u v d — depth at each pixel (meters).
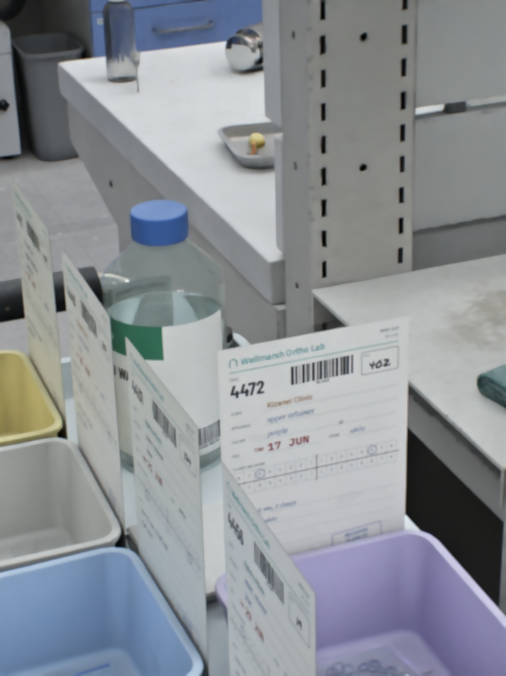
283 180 1.201
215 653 0.771
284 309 1.245
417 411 1.105
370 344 0.711
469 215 1.280
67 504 0.861
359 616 0.765
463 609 0.723
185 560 0.674
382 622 0.771
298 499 0.733
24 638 0.748
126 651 0.765
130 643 0.761
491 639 0.699
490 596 1.480
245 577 0.590
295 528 0.739
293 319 1.228
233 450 0.707
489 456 0.943
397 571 0.764
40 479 0.858
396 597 0.769
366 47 1.114
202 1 4.006
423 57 1.198
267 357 0.693
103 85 1.706
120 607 0.759
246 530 0.577
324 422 0.719
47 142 4.027
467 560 1.450
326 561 0.746
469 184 1.267
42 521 0.867
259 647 0.588
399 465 0.746
